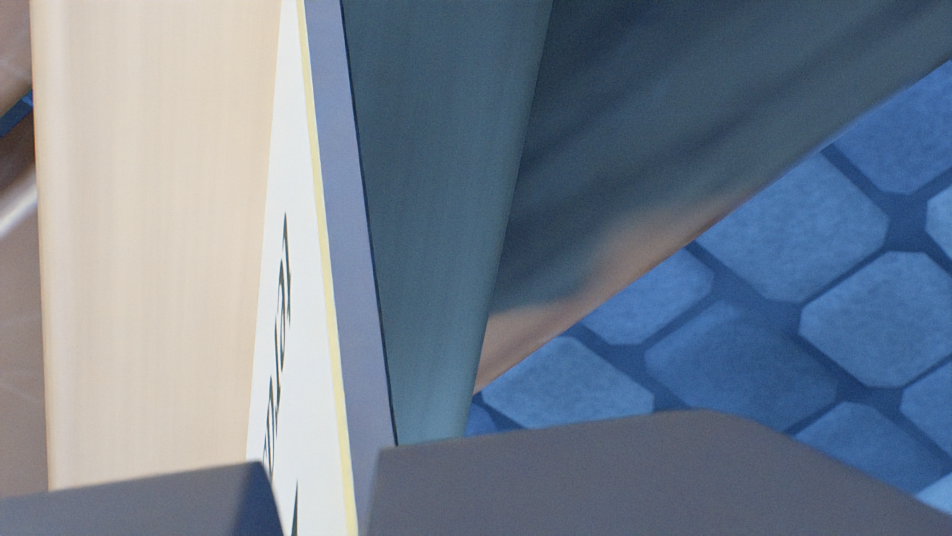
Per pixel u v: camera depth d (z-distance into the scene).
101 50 0.140
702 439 0.060
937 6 0.184
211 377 0.167
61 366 0.164
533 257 0.202
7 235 0.190
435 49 0.144
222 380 0.168
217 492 0.061
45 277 0.157
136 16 0.138
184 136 0.147
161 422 0.171
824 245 1.266
